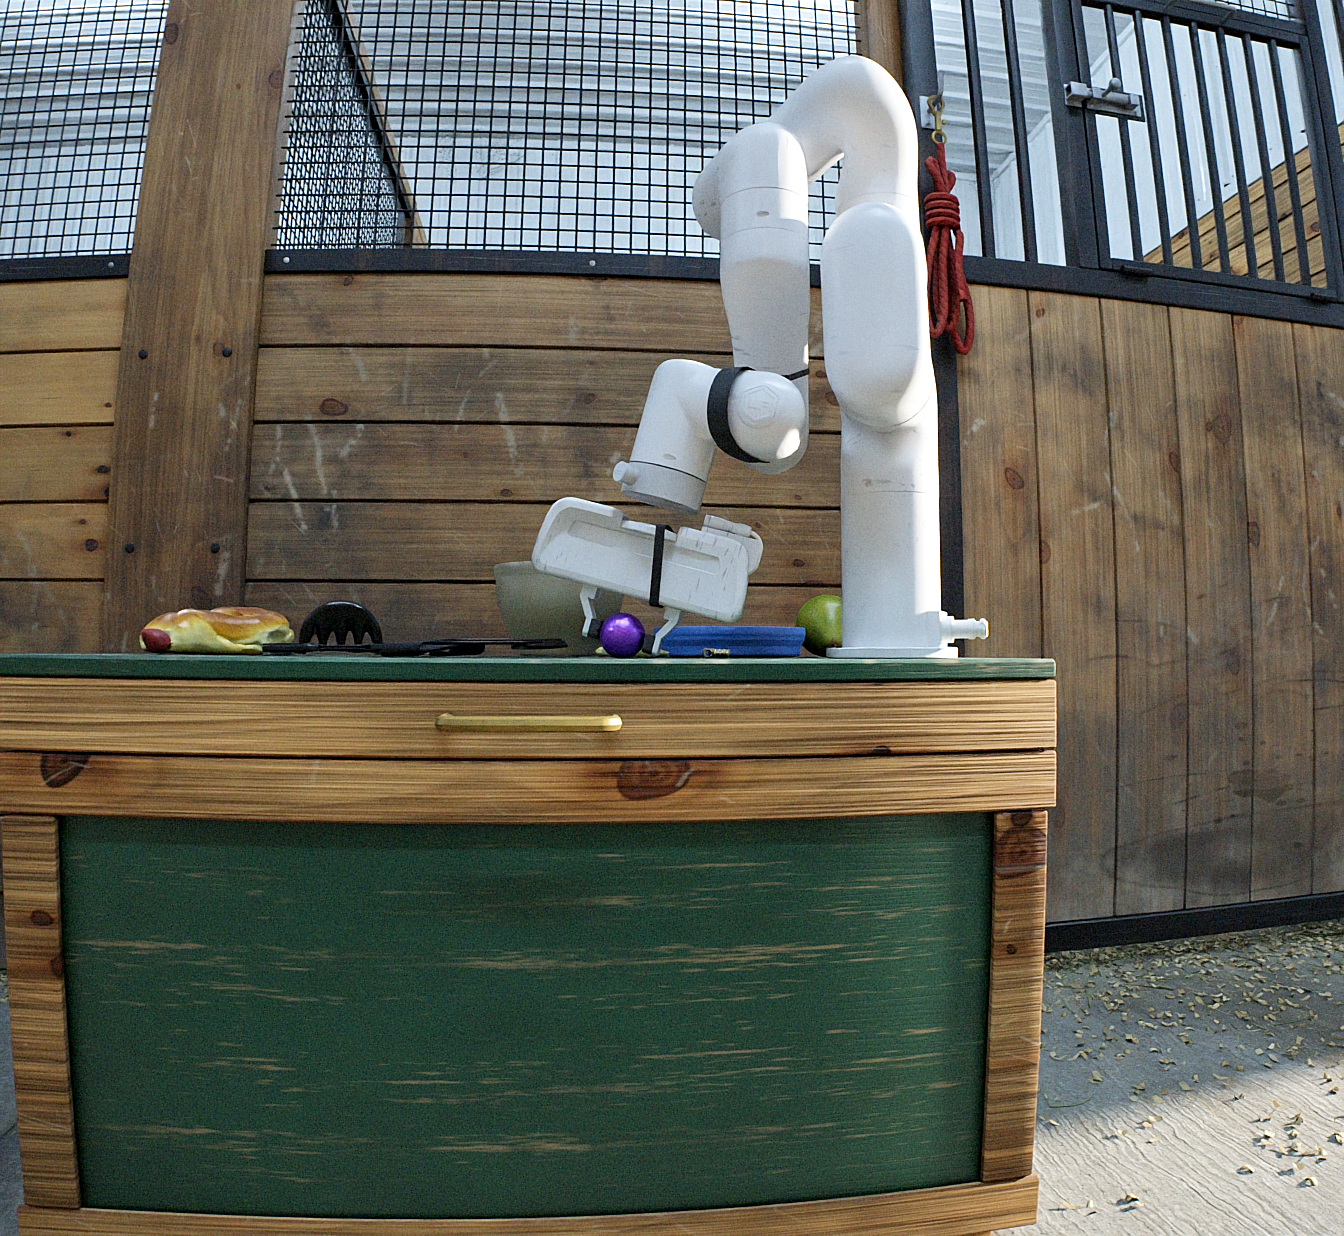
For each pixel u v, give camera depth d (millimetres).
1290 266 3089
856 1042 732
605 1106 706
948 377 1487
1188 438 1543
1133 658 1507
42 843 657
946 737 746
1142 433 1532
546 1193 696
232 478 1413
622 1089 708
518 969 704
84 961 663
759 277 811
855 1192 725
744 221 806
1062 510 1506
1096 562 1508
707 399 797
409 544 1461
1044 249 4948
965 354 1473
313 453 1451
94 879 668
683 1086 714
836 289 791
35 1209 638
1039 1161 888
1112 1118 967
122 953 668
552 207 5214
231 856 683
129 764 670
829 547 1541
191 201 1426
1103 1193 819
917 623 827
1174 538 1529
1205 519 1538
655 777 717
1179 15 1594
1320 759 1544
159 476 1399
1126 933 1474
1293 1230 726
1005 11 1563
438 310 1486
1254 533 1550
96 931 666
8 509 1385
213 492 1409
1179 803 1504
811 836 737
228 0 1450
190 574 1398
